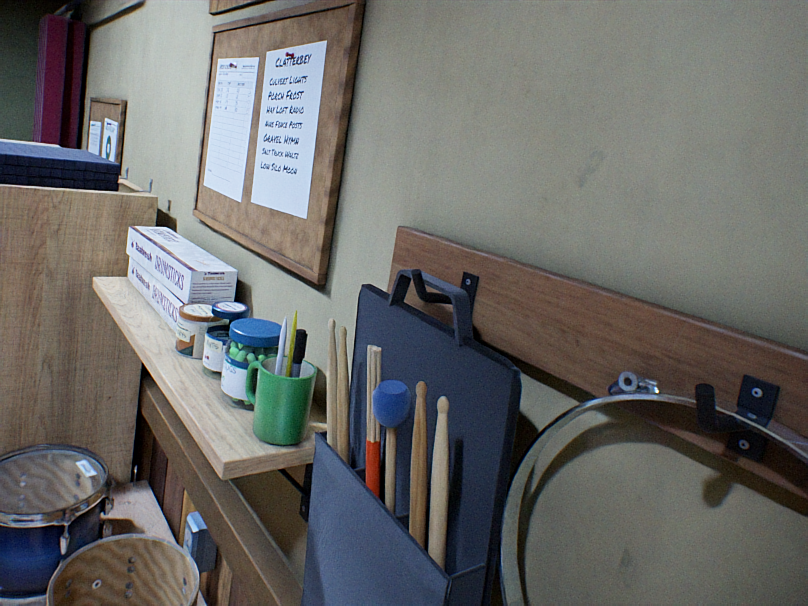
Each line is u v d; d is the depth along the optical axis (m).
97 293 1.403
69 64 2.667
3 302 1.393
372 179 0.847
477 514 0.556
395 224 0.798
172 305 1.176
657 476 0.493
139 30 1.987
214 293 1.141
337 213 0.920
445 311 0.677
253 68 1.164
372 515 0.631
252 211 1.142
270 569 0.990
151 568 1.166
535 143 0.612
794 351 0.400
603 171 0.546
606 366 0.510
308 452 0.805
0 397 1.429
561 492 0.569
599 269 0.546
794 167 0.423
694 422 0.449
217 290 1.144
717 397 0.436
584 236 0.560
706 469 0.462
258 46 1.152
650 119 0.512
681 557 0.475
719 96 0.466
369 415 0.628
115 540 1.143
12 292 1.399
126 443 1.618
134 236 1.410
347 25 0.880
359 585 0.656
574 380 0.535
